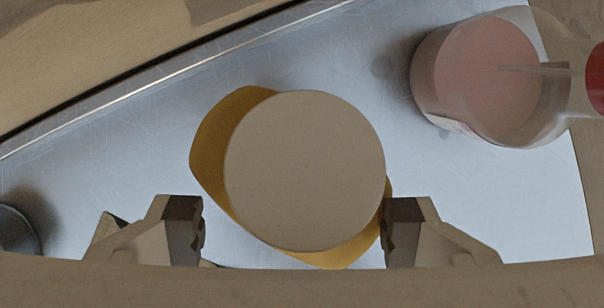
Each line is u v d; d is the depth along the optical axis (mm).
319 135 123
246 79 370
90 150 372
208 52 307
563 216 395
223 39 307
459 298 94
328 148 123
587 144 1278
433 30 370
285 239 120
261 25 307
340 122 124
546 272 100
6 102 215
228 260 388
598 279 95
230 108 155
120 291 95
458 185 387
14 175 372
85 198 377
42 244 381
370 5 366
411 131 380
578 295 92
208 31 298
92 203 378
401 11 367
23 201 375
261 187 120
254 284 99
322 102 124
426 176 385
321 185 122
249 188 120
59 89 257
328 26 367
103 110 325
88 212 379
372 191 123
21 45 142
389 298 95
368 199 123
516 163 387
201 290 97
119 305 92
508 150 385
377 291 97
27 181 373
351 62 371
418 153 382
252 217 119
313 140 123
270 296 96
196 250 143
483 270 103
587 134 1274
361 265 393
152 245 134
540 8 1222
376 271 104
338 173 123
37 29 136
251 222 119
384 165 124
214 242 386
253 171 121
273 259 389
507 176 388
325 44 369
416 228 138
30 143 311
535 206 393
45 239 380
